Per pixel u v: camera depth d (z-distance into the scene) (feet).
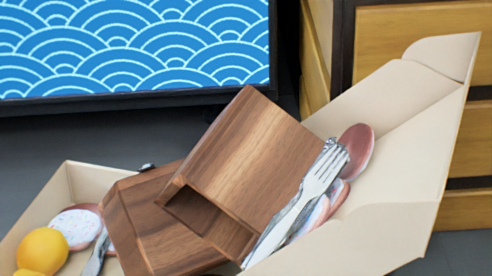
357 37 3.672
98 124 5.063
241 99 3.449
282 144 3.449
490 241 4.245
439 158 3.183
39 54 4.488
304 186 3.408
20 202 4.537
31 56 4.491
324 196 3.443
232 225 3.716
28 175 4.709
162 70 4.591
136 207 3.658
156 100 4.729
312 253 2.894
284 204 3.385
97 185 4.397
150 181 3.705
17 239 4.052
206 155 3.346
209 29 4.482
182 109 5.165
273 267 2.976
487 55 3.762
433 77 3.529
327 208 3.400
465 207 4.224
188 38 4.501
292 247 2.904
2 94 4.599
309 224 3.376
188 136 4.956
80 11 4.375
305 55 4.645
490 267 4.108
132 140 4.936
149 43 4.500
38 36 4.433
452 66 3.500
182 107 5.181
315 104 4.374
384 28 3.654
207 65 4.595
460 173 4.100
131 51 4.517
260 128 3.440
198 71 4.610
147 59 4.549
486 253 4.181
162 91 4.641
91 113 5.151
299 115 5.095
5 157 4.836
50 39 4.447
